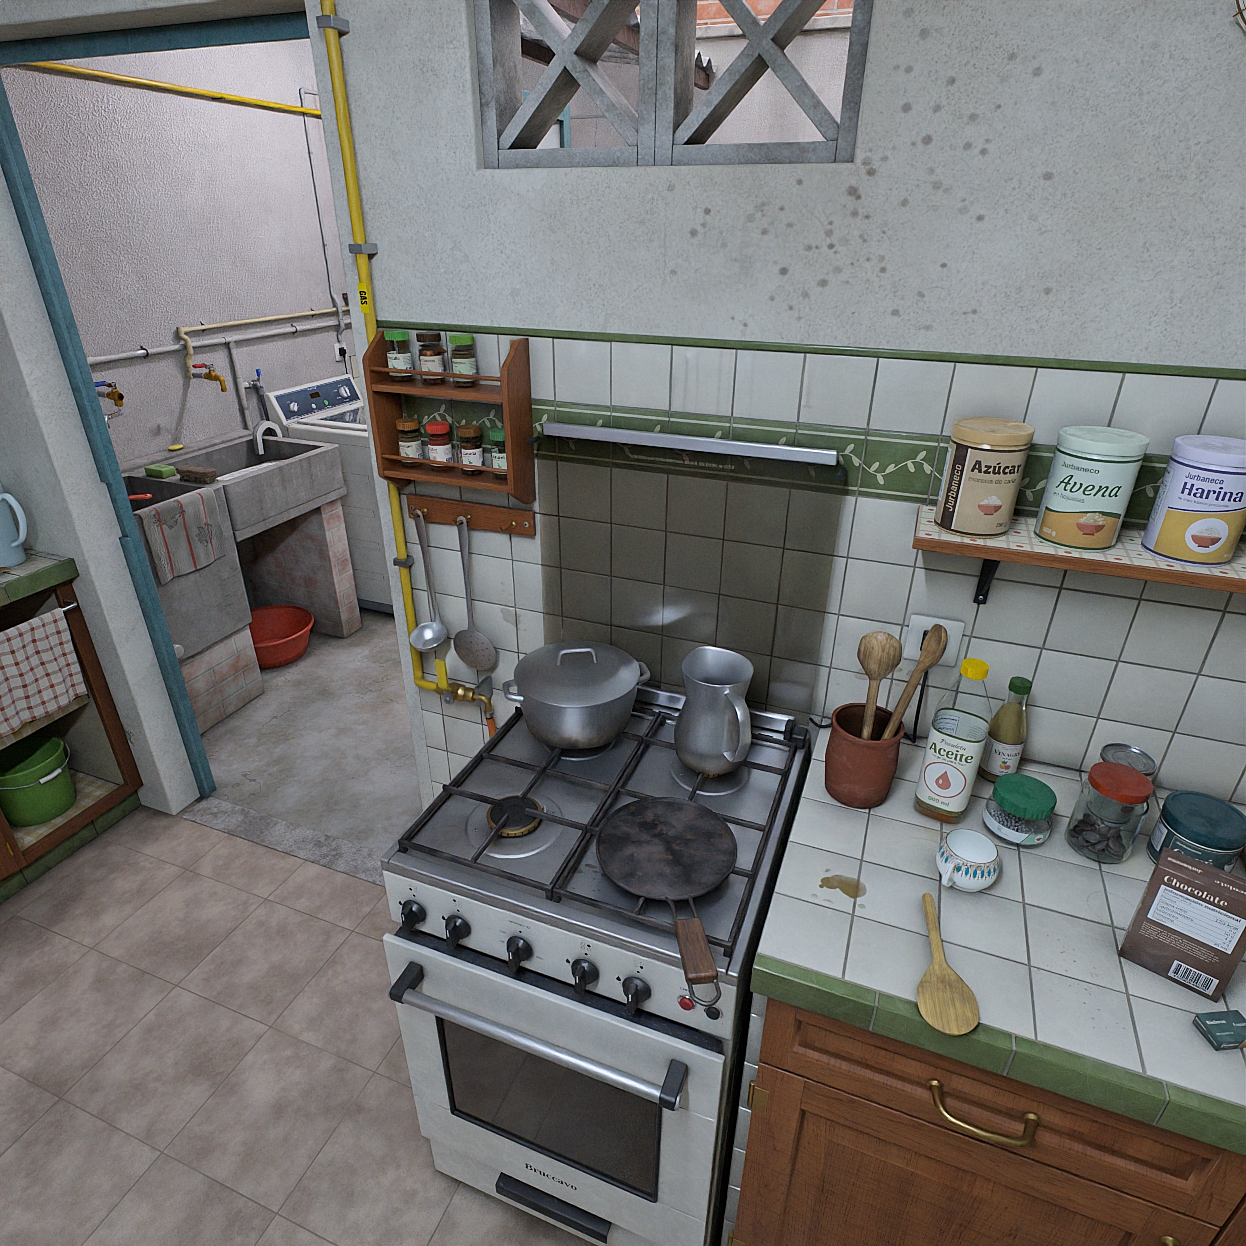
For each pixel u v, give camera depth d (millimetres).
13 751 2344
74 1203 1517
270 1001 1912
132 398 2957
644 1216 1276
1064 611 1208
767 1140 1136
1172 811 1086
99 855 2347
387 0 1195
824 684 1418
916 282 1098
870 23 1012
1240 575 979
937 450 1176
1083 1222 977
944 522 1107
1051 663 1250
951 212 1048
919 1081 970
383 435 1458
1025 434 1021
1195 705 1197
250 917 2142
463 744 1844
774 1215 1213
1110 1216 948
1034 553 1046
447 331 1392
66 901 2188
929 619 1285
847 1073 1011
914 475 1203
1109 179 973
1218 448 964
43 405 1918
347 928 2111
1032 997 927
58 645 2100
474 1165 1463
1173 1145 866
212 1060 1777
